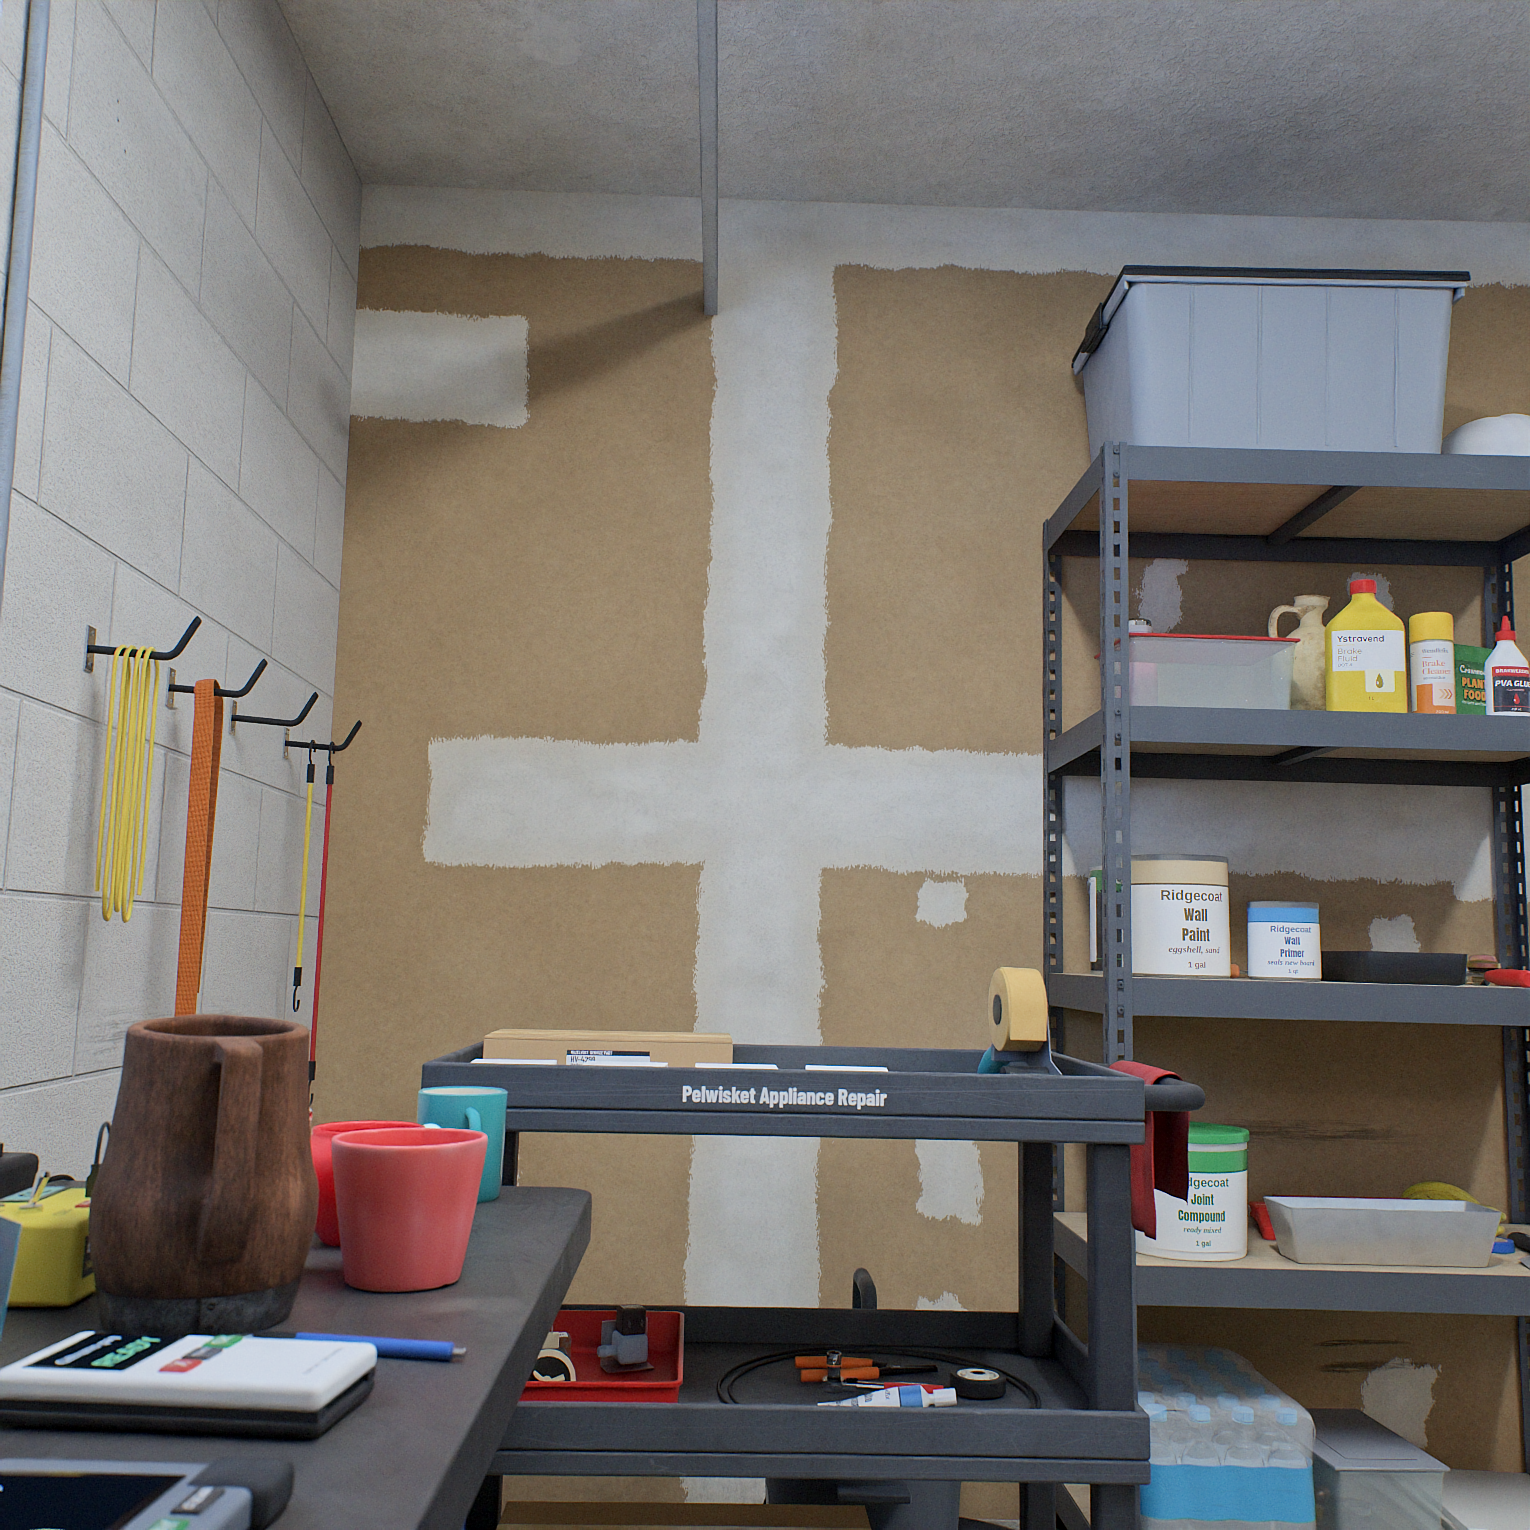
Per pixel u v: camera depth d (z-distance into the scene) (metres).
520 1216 1.274
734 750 2.772
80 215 1.664
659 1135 2.677
